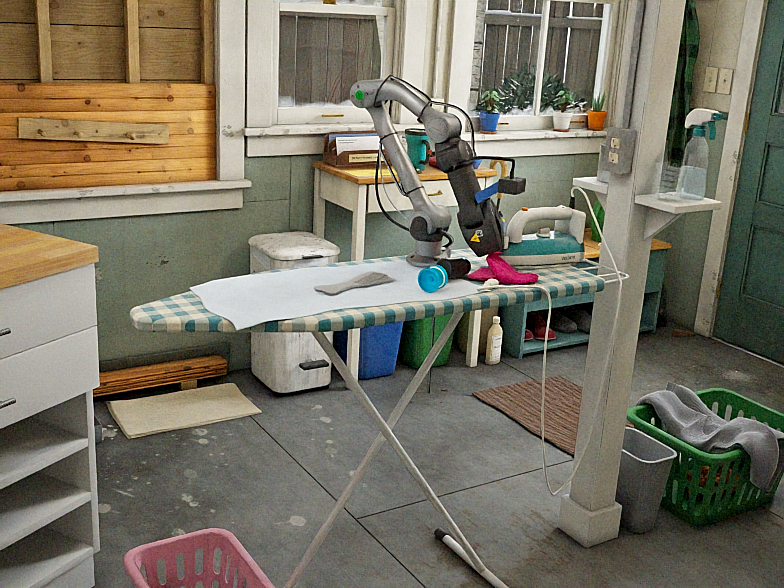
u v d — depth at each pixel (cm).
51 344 208.6
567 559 268.0
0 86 309.4
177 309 189.6
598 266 247.0
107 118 330.6
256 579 214.8
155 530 270.4
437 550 268.7
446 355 403.7
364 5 380.9
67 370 214.3
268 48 352.6
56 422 232.4
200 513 280.5
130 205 342.1
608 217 252.7
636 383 397.8
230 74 347.6
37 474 239.2
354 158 368.0
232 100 350.9
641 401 309.4
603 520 274.2
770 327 430.6
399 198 359.5
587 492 272.6
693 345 447.6
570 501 277.8
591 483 270.7
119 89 330.0
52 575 226.4
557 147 442.8
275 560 259.5
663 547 276.9
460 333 420.0
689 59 438.9
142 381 354.5
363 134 379.3
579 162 455.3
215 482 298.5
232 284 207.4
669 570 265.6
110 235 343.1
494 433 343.8
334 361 210.4
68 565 230.6
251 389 369.4
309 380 366.3
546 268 235.0
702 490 283.5
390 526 279.4
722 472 282.2
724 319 452.3
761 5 413.0
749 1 417.9
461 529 280.1
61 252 206.8
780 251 423.5
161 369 359.2
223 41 342.7
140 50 335.9
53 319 207.7
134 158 339.8
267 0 347.0
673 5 232.3
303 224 384.4
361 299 202.4
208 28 342.4
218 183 354.4
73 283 210.8
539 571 261.5
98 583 245.2
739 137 430.6
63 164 327.2
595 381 264.4
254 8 345.3
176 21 339.7
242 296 199.7
